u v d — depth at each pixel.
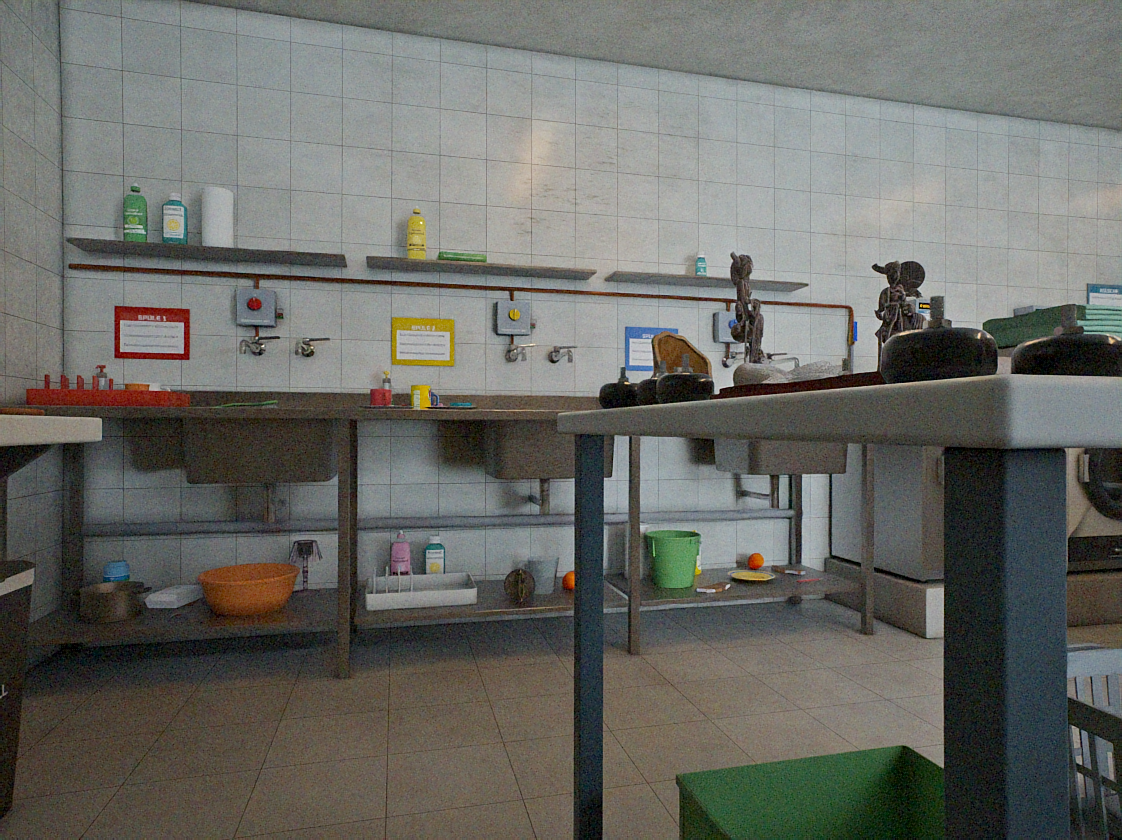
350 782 1.670
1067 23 2.927
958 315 3.694
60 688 2.278
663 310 3.281
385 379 2.890
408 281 2.972
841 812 0.975
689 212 3.314
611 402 0.818
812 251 3.477
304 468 2.408
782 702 2.162
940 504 2.890
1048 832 0.309
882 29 2.952
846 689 2.270
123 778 1.695
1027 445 0.282
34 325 2.469
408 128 2.995
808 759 0.962
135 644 2.729
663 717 2.050
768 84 3.419
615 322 3.223
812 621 3.073
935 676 2.391
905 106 3.614
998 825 0.306
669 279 3.163
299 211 2.886
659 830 1.472
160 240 2.759
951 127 3.684
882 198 3.579
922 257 3.638
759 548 3.402
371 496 2.955
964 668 0.324
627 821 1.506
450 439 3.037
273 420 2.376
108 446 2.713
